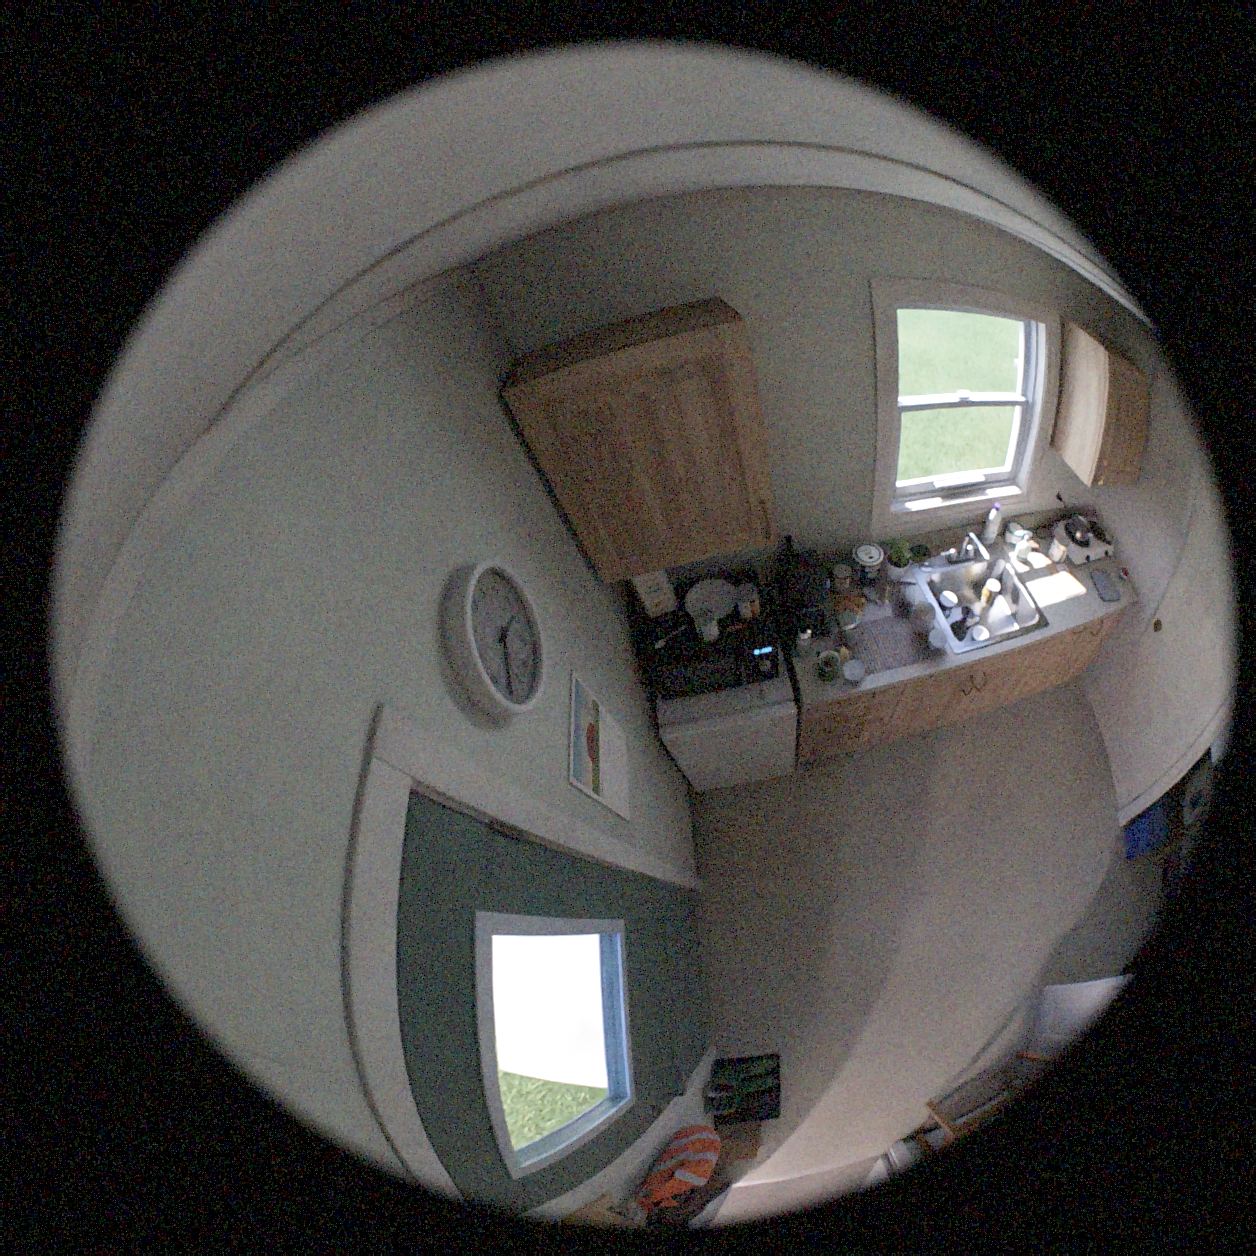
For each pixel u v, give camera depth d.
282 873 0.250
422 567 0.574
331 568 0.403
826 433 1.325
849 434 1.323
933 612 1.429
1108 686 1.514
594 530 1.249
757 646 1.487
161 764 0.160
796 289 0.932
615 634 1.535
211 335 0.058
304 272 0.086
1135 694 1.213
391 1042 0.243
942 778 1.941
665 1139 0.642
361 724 0.408
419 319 0.605
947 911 1.533
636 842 1.231
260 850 0.237
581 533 1.255
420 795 0.481
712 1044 1.486
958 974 1.288
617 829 1.105
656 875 1.296
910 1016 1.254
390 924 0.336
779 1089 1.212
